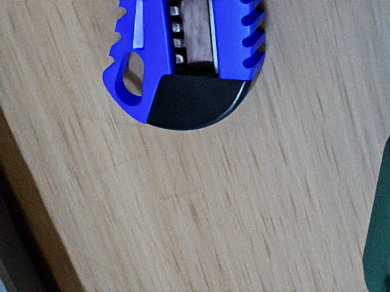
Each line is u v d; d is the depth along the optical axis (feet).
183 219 0.968
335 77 0.826
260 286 0.972
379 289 0.384
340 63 0.818
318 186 0.887
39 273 1.088
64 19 0.904
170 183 0.952
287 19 0.817
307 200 0.899
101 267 1.045
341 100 0.834
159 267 1.012
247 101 0.871
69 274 1.070
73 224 1.030
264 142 0.886
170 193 0.958
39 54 0.936
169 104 0.861
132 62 0.899
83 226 1.026
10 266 1.016
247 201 0.926
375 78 0.812
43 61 0.938
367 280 0.391
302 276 0.945
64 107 0.956
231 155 0.907
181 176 0.942
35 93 0.962
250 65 0.817
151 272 1.020
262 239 0.942
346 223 0.895
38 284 1.061
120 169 0.967
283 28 0.822
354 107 0.833
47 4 0.904
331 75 0.826
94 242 1.031
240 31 0.797
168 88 0.853
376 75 0.810
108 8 0.880
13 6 0.920
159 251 1.001
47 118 0.972
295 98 0.851
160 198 0.966
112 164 0.968
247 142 0.893
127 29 0.842
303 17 0.810
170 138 0.925
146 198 0.973
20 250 1.041
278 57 0.838
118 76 0.881
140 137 0.938
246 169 0.908
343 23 0.799
